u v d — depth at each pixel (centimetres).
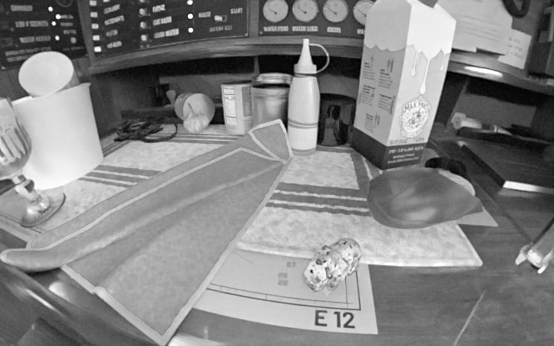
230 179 26.6
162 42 41.4
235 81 41.6
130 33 41.1
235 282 16.0
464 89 41.4
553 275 13.5
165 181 26.6
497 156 34.0
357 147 35.3
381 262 16.9
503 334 10.5
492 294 13.4
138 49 42.6
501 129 50.8
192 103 44.5
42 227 19.0
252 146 36.7
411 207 16.3
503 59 31.7
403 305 13.9
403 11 19.9
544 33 25.7
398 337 11.9
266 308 14.2
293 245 18.7
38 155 22.0
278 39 38.7
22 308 30.5
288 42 38.7
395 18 21.4
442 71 24.2
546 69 26.6
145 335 11.6
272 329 12.9
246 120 40.7
